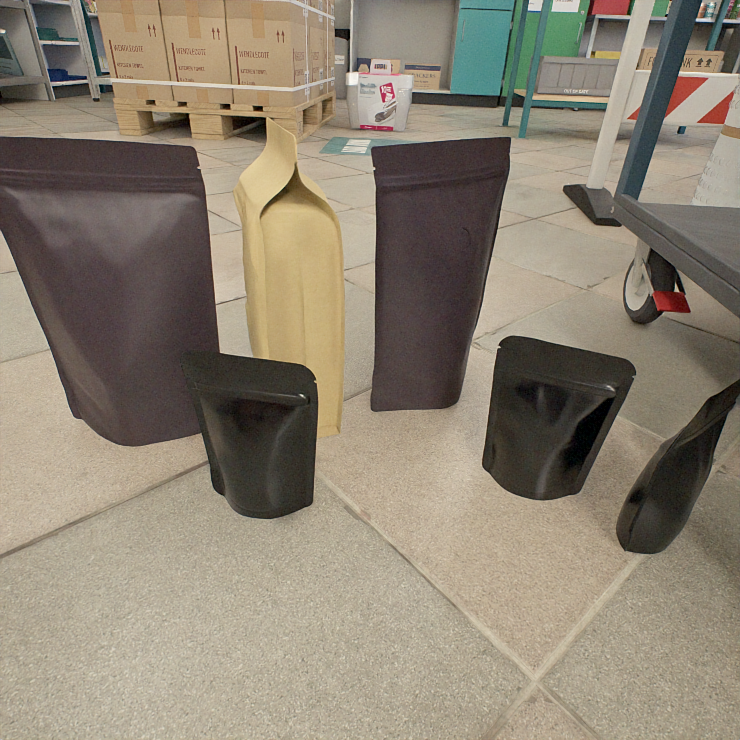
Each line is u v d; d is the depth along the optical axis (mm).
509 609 380
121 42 2036
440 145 464
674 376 674
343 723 311
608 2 3929
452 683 333
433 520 449
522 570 409
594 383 409
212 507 452
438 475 497
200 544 418
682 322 818
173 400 505
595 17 3842
